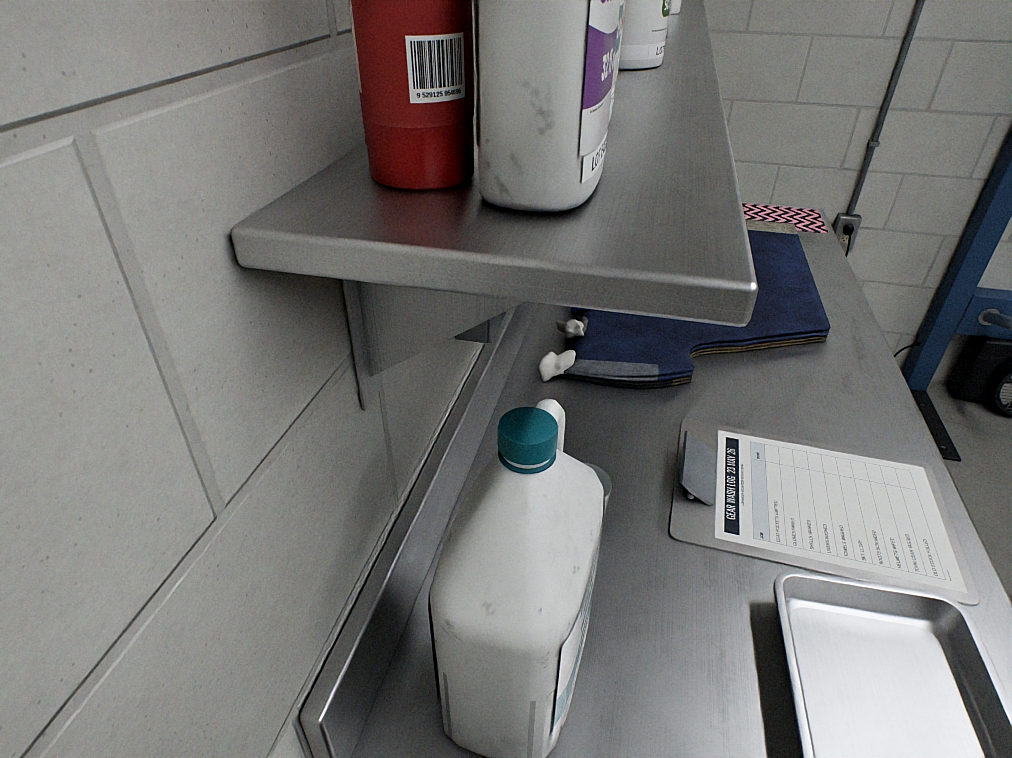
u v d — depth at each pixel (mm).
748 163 2259
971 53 1936
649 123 477
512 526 432
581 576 454
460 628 432
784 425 895
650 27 641
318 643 484
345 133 413
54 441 232
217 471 330
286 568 418
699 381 981
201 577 330
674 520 744
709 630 631
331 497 470
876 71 2017
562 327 1072
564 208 317
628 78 624
